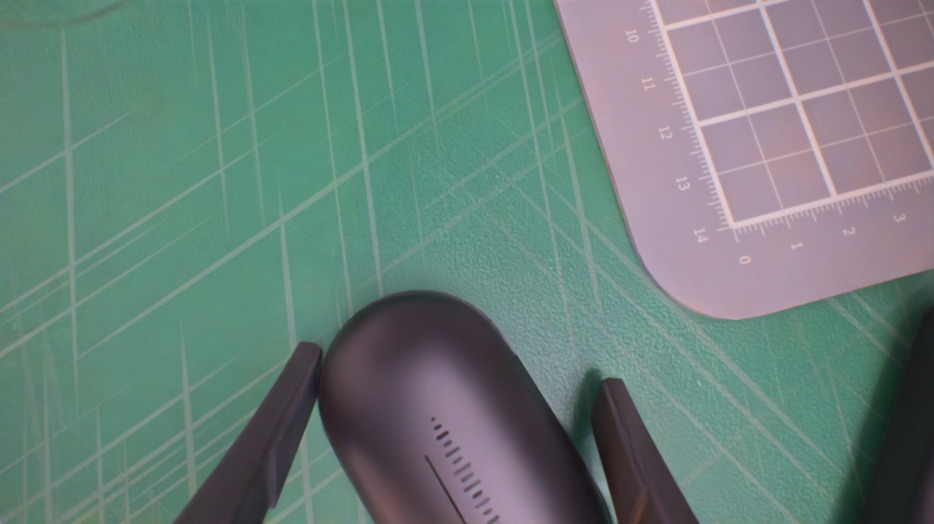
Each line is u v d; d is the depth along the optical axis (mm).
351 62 128
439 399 91
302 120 126
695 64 129
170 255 119
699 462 117
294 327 118
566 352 119
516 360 99
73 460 112
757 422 119
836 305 123
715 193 124
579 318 121
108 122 124
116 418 114
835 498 117
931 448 105
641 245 121
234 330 117
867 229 124
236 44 128
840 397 120
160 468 112
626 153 125
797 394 120
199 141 124
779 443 118
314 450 114
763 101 128
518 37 131
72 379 114
